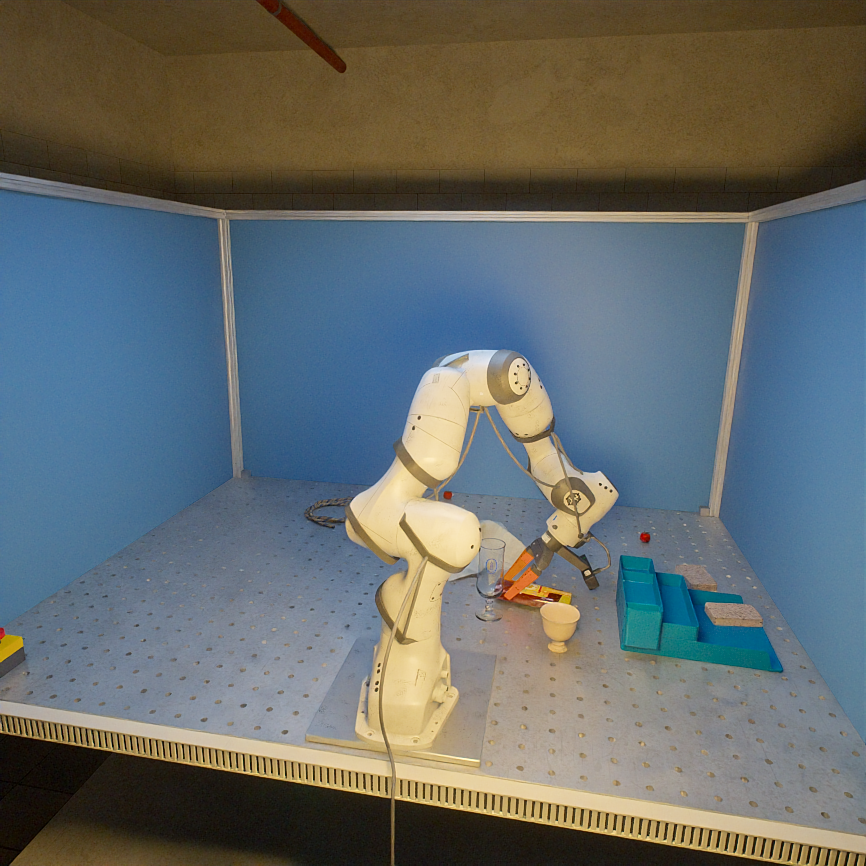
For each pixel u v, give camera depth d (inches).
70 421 62.71
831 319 53.89
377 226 84.60
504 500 88.90
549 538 60.32
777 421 65.05
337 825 62.81
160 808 64.38
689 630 52.80
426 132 111.23
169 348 78.16
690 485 85.17
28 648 53.30
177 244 78.45
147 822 62.75
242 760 42.95
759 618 58.05
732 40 99.52
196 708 46.55
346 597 62.37
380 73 110.37
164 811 64.03
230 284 89.79
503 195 111.28
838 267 53.18
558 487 56.42
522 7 91.65
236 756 43.03
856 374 48.87
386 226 84.39
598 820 39.03
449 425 44.50
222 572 66.89
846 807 39.01
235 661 52.09
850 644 47.15
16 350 55.86
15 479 56.62
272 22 99.22
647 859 59.82
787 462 61.67
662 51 101.65
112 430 68.85
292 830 62.17
